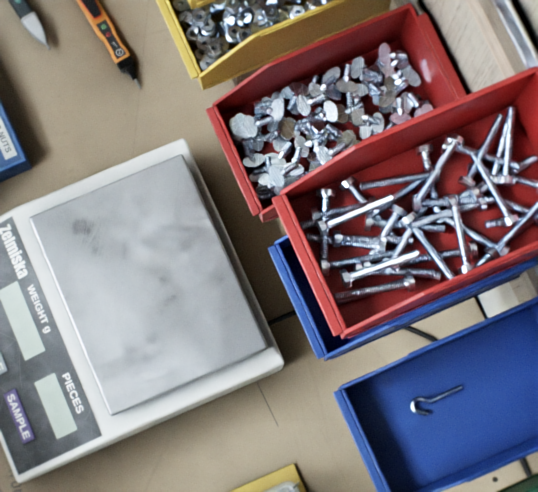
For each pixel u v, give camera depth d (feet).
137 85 4.111
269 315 3.986
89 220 3.692
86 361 3.665
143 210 3.700
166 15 3.118
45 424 3.705
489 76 2.766
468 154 2.508
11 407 3.745
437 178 2.486
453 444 3.007
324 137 3.142
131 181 3.717
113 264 3.667
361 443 2.910
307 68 3.100
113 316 3.636
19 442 3.741
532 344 3.049
